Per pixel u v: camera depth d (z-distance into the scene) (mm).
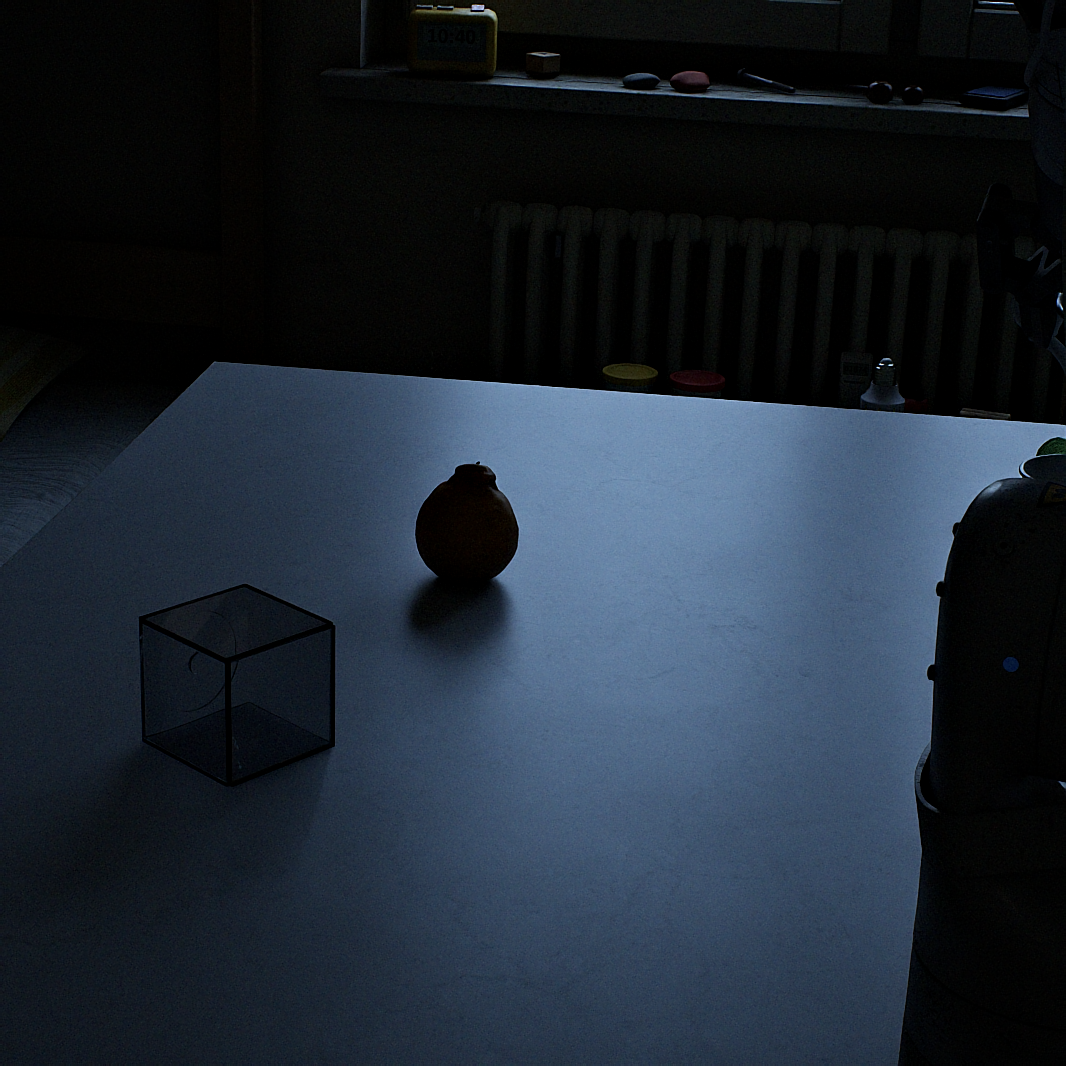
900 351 2617
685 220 2622
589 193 2709
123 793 1149
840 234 2602
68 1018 948
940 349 2710
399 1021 956
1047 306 1121
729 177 2676
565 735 1236
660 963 1009
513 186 2720
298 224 2780
